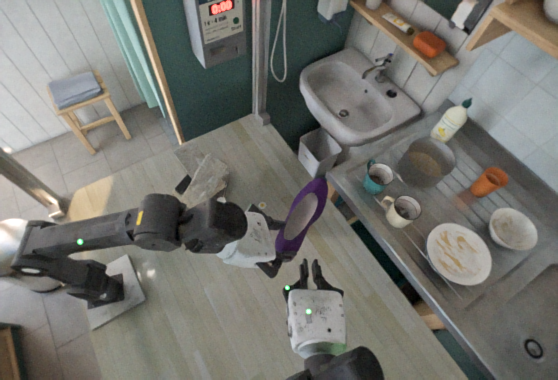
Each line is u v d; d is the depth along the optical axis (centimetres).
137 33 167.8
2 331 155.3
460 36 109.6
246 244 53.7
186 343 86.7
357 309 92.8
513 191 112.1
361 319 91.5
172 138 228.0
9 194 202.1
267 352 86.4
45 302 171.7
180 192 103.3
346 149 203.5
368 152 118.0
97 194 107.7
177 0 97.8
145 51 178.3
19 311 169.0
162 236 42.6
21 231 150.7
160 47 107.0
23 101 193.6
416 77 132.8
